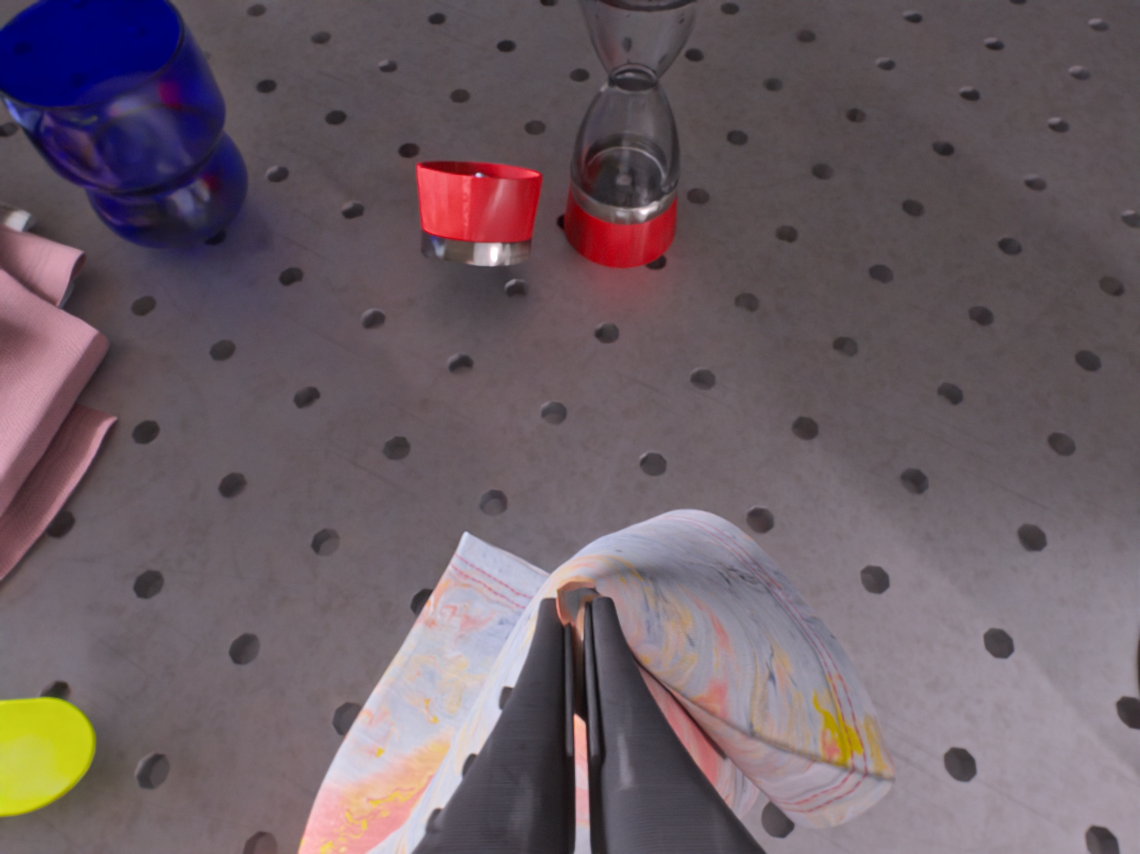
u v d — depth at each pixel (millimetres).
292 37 493
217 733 302
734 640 151
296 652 316
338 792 286
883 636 319
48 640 318
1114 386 375
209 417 366
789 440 361
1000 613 324
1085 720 304
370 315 399
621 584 126
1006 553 336
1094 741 301
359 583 329
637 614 129
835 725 169
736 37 493
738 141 462
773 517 344
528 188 362
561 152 446
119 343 385
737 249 413
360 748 296
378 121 458
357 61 482
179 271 406
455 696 304
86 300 397
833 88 471
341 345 385
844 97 468
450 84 473
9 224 408
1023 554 336
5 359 360
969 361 381
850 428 364
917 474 357
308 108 463
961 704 307
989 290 401
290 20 500
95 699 307
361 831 270
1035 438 362
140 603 325
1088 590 328
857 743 171
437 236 366
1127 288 402
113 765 296
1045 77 476
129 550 336
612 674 99
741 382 375
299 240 416
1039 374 378
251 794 292
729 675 147
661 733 90
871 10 506
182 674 312
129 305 396
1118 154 446
